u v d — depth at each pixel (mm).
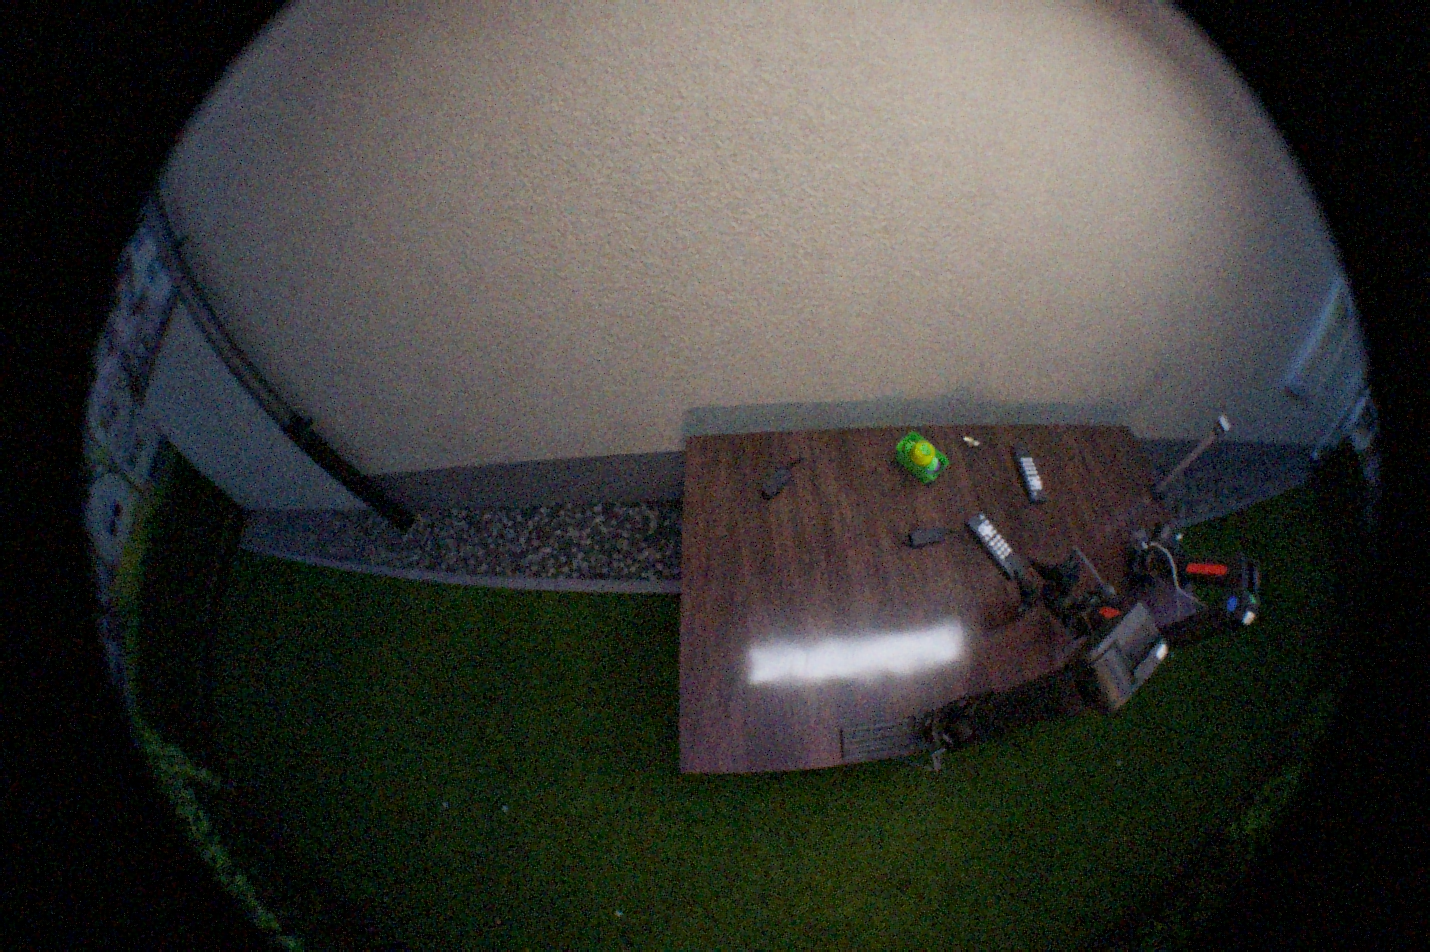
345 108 287
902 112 490
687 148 582
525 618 1473
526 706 1284
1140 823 641
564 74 419
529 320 903
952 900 758
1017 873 750
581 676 1349
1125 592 662
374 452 1334
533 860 941
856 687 663
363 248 607
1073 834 767
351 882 610
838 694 660
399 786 1031
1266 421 981
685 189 657
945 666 661
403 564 1619
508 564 1595
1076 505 801
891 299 877
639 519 1674
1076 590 693
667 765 1173
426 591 1540
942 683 645
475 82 381
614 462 1464
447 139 466
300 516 1832
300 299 645
